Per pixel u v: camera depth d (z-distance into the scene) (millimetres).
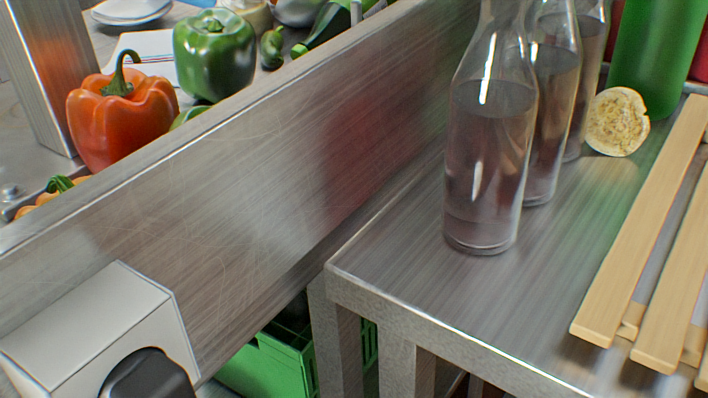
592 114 569
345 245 483
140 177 293
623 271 416
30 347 256
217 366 433
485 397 1365
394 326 452
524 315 419
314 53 394
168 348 289
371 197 543
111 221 288
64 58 533
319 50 397
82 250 279
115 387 258
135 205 296
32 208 411
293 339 1131
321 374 725
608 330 376
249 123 345
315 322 666
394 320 448
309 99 385
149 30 856
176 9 920
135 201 295
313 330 679
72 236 272
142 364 267
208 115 334
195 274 350
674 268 416
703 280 407
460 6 518
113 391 257
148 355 273
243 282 392
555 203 515
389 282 448
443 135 630
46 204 274
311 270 498
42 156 580
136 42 820
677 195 518
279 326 1135
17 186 533
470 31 552
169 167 306
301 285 493
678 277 410
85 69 554
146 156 303
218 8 650
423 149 600
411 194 532
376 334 1173
